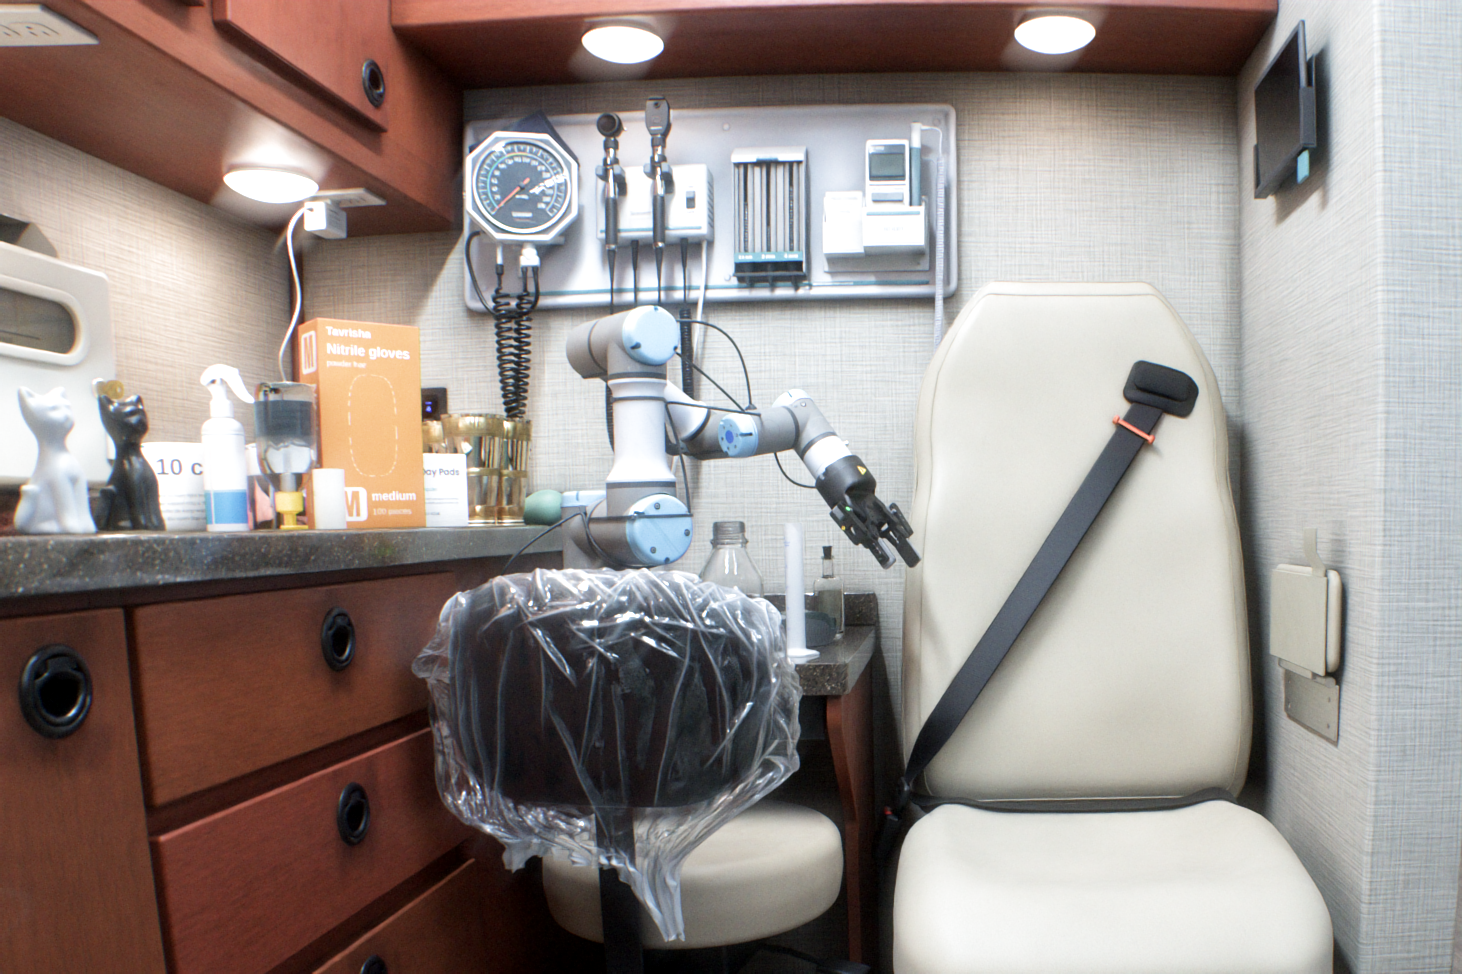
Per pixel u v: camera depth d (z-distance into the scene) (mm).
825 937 2008
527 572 1658
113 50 1062
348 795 1086
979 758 1701
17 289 1104
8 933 658
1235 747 1694
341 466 1238
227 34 1172
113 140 1305
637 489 1398
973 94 1829
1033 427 1736
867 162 1759
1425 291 1256
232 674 902
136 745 782
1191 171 1855
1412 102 1227
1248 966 1236
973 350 1723
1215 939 1254
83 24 1005
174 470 1198
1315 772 1536
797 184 1793
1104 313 1733
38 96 1164
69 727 710
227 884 887
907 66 1794
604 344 1401
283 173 1449
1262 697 1806
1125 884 1355
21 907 669
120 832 762
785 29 1635
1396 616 1303
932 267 1846
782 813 1509
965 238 1860
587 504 1477
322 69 1335
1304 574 1488
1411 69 1222
